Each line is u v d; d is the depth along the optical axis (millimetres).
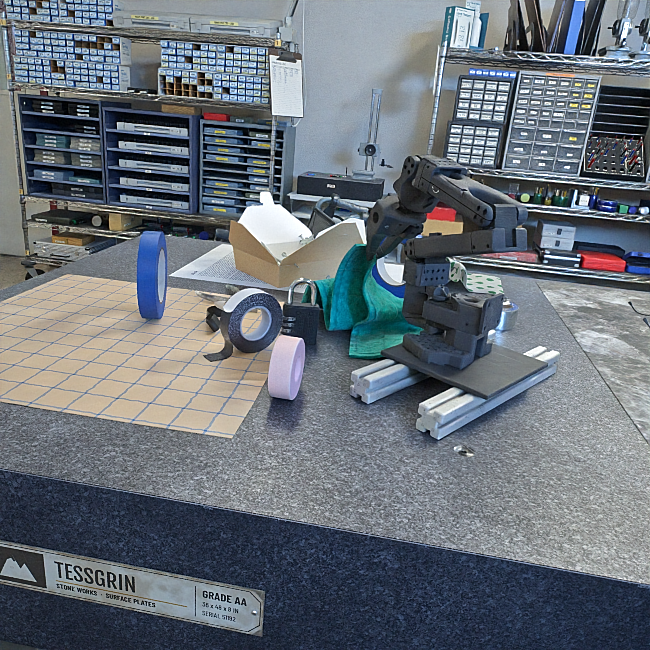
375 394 644
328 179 3124
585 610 432
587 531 467
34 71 3160
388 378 653
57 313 823
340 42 3415
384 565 449
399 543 440
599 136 2929
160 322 823
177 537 474
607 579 420
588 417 656
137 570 491
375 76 3445
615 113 3161
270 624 489
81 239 3481
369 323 812
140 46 3609
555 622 440
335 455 540
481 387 622
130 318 828
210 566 478
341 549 451
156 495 464
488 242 591
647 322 938
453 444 576
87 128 3335
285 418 597
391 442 570
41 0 3111
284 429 576
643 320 940
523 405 671
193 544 473
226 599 486
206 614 495
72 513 484
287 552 460
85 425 553
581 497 510
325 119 3573
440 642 465
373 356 759
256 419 590
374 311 789
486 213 595
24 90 3817
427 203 738
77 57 3124
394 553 444
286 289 1029
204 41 3261
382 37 3370
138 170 3257
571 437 609
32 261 3530
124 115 3409
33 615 533
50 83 3170
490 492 505
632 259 3132
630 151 2921
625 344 899
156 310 789
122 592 503
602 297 1153
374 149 3156
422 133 3508
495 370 669
